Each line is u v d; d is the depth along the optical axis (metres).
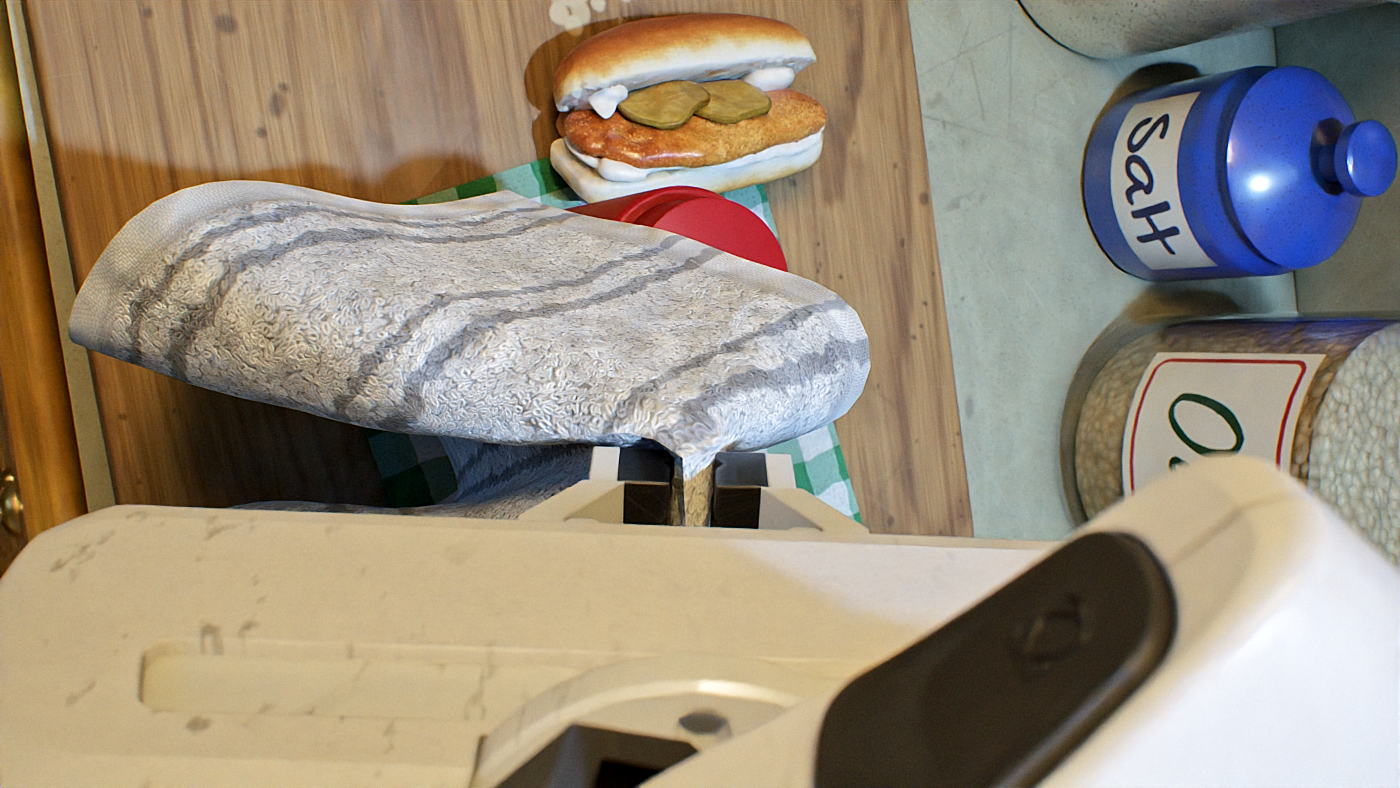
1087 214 0.694
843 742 0.111
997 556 0.221
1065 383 0.689
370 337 0.293
